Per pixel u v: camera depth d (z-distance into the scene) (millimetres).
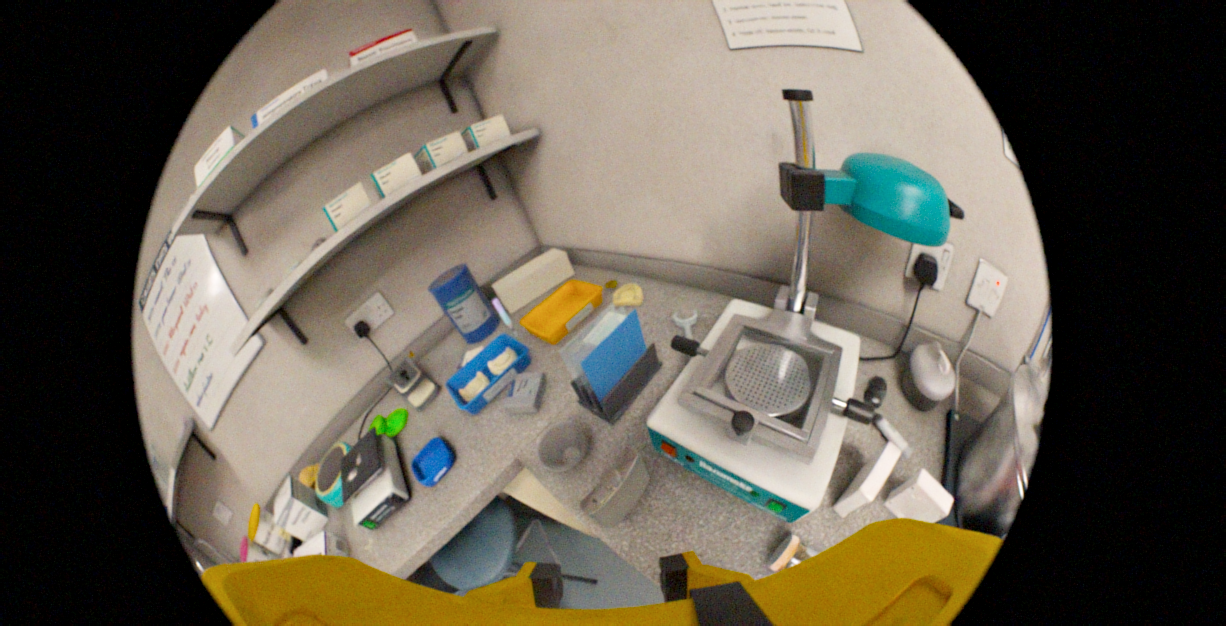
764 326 316
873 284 319
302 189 409
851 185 177
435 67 446
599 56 369
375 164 544
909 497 140
